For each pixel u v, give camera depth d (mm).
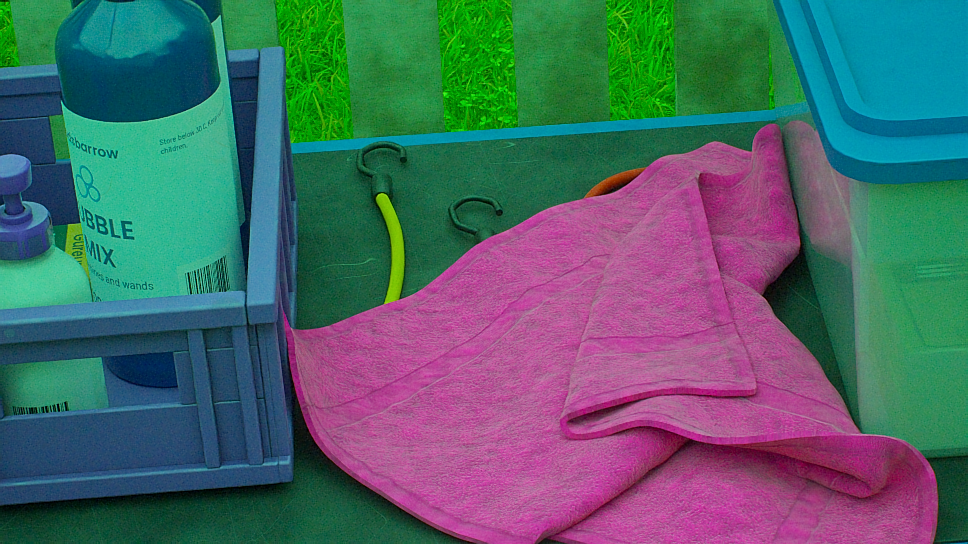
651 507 1237
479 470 1266
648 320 1354
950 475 1258
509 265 1441
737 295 1364
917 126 1173
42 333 1216
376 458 1283
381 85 1797
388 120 1812
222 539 1247
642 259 1405
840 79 1214
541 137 1609
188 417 1255
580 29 1780
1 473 1266
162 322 1216
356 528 1249
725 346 1319
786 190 1453
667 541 1215
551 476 1254
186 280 1315
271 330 1231
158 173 1280
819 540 1210
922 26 1279
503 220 1516
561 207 1493
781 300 1415
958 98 1206
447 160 1589
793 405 1274
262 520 1259
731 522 1217
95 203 1298
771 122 1608
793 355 1315
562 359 1346
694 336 1339
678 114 1818
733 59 1797
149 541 1250
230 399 1251
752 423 1265
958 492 1245
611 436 1261
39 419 1251
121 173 1279
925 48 1256
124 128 1265
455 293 1431
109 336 1228
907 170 1156
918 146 1165
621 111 2054
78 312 1216
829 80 1229
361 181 1571
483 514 1234
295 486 1284
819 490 1247
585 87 1804
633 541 1218
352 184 1568
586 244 1461
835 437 1212
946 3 1302
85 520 1269
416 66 1790
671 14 2191
